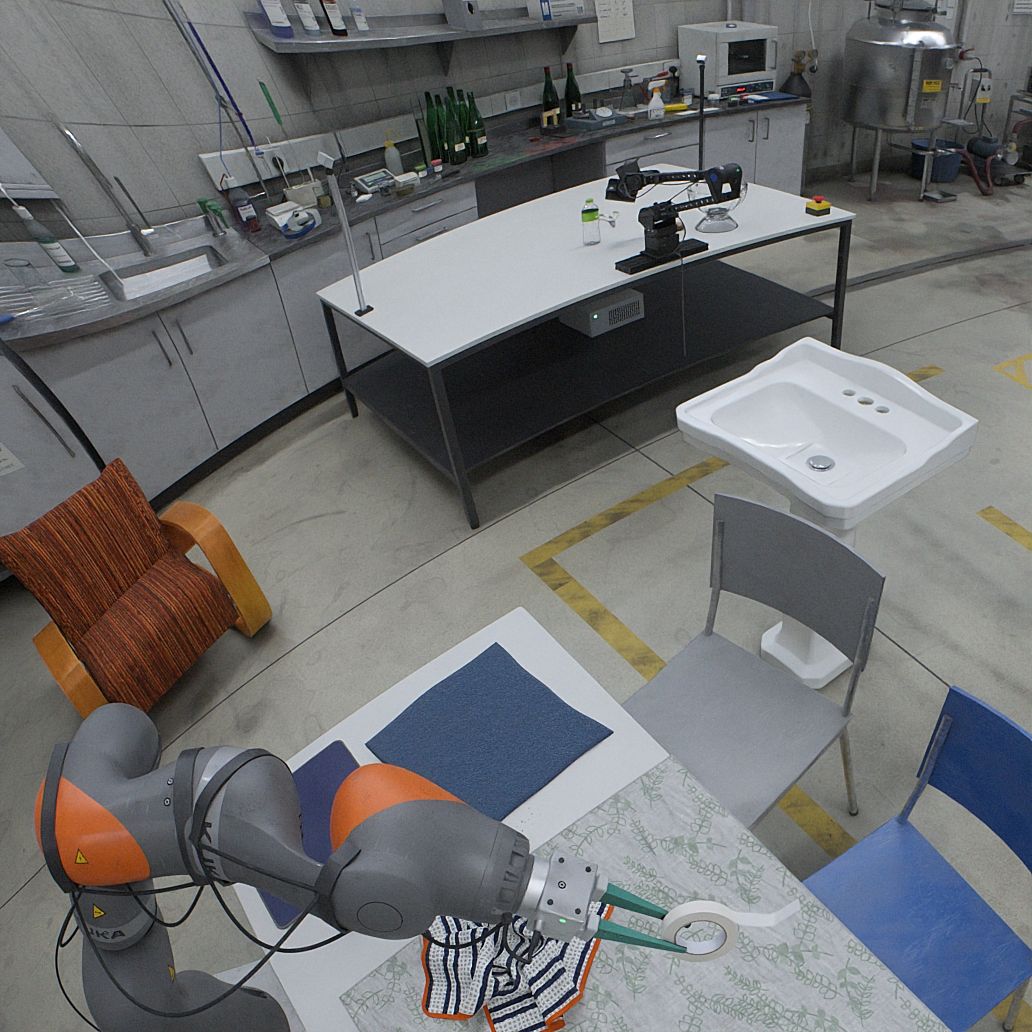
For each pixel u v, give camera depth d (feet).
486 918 2.660
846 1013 3.957
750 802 5.616
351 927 2.433
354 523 8.901
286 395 9.644
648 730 5.847
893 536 8.986
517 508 9.004
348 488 9.239
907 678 8.043
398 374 9.344
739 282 10.552
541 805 4.389
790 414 6.217
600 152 9.980
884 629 8.322
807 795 7.378
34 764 7.166
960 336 11.362
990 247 13.459
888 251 12.960
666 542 8.779
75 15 6.807
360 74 8.121
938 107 12.450
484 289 7.557
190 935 6.413
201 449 9.091
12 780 7.049
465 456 8.356
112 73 7.048
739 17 10.583
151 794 2.178
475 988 3.747
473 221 9.548
